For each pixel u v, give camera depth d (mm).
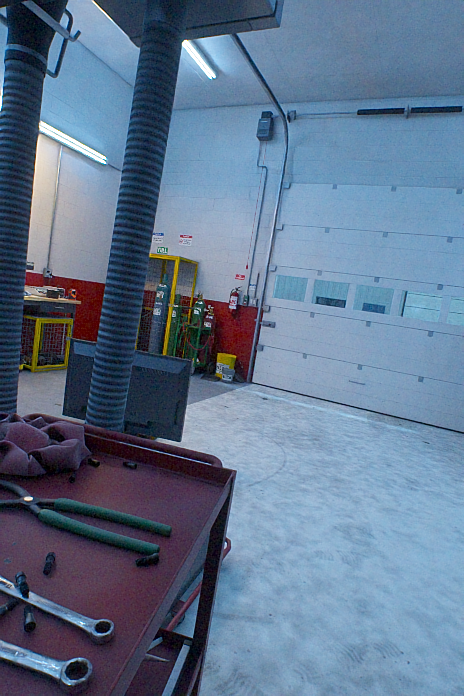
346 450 3754
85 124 5530
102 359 931
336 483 2961
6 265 987
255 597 1661
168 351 6680
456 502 2938
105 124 5850
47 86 4898
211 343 6368
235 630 1472
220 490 702
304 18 4154
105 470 708
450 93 5037
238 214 6363
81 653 349
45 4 921
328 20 4126
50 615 384
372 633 1555
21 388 4090
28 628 361
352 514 2517
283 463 3194
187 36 1021
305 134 5875
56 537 503
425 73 4727
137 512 591
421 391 5317
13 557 454
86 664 329
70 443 690
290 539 2133
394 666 1411
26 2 875
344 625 1576
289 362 6053
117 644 364
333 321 5760
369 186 5488
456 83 4812
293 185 5925
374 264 5500
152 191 900
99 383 937
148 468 744
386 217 5413
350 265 5632
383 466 3474
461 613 1740
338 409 5420
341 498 2722
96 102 5623
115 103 5942
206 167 6564
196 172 6643
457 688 1352
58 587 421
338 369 5757
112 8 954
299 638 1479
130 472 716
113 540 502
